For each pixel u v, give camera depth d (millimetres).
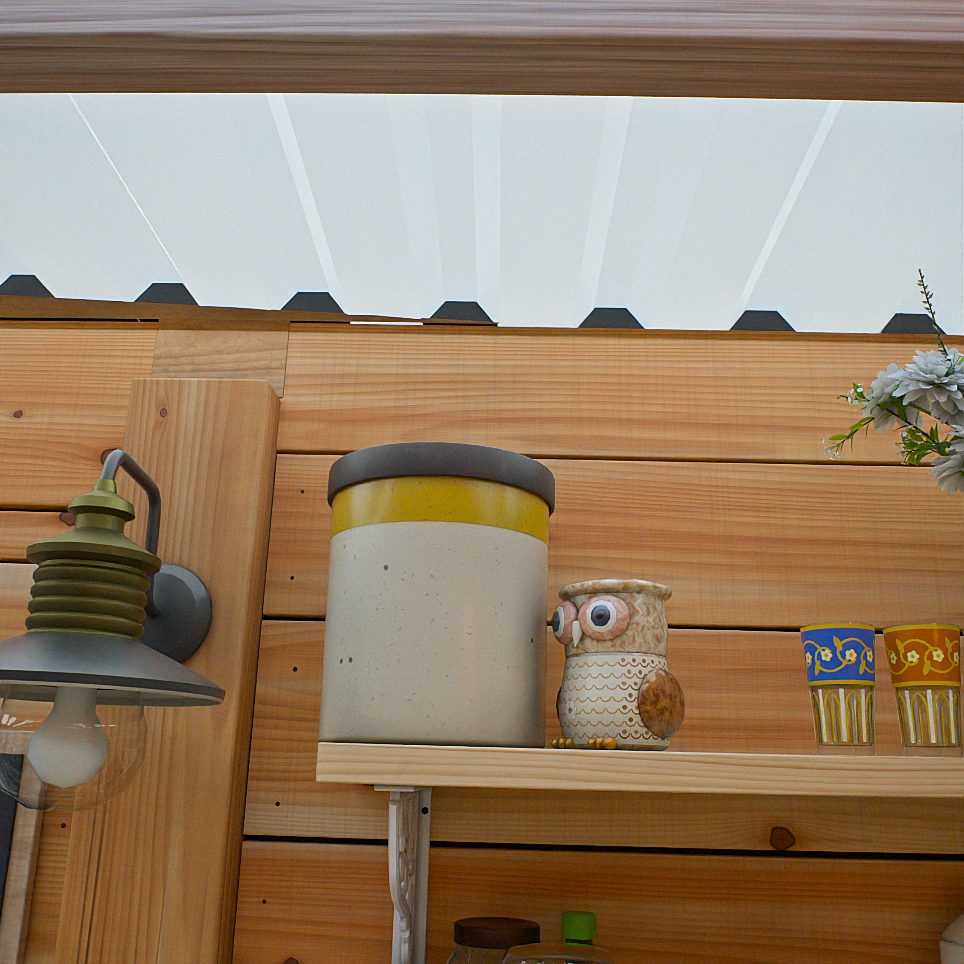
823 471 914
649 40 484
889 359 946
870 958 790
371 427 936
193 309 976
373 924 806
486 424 934
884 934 795
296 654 872
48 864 825
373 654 680
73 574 652
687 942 797
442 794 835
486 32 484
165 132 712
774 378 943
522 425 933
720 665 864
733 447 923
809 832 821
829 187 788
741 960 792
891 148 717
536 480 741
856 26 481
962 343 950
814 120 671
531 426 933
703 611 878
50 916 813
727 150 704
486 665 678
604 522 904
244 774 835
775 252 879
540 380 947
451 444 710
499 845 840
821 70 500
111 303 980
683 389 941
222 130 739
